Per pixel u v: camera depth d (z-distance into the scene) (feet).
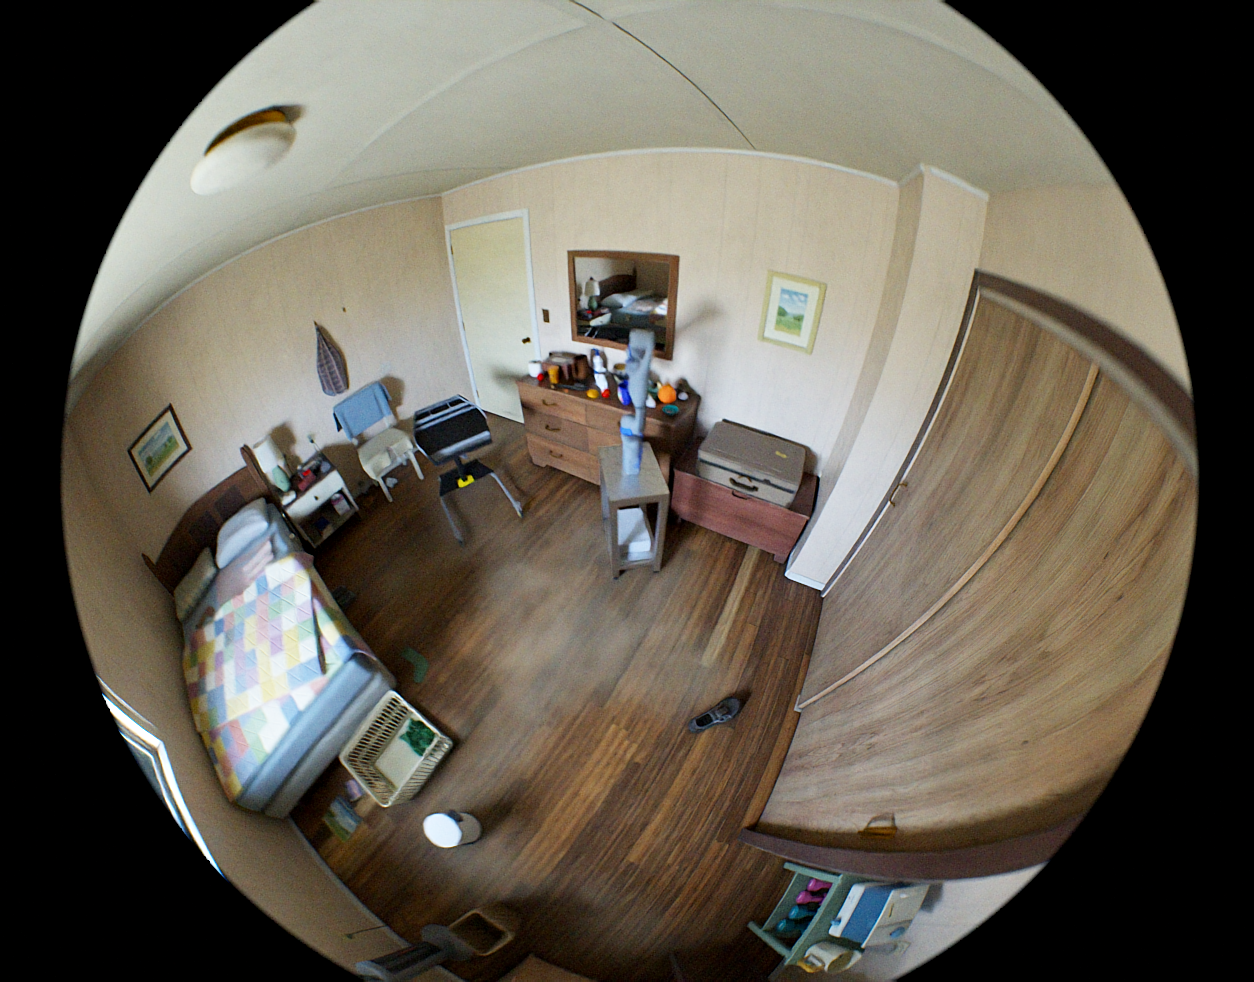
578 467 9.031
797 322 5.725
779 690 5.272
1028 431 1.552
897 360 3.761
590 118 2.998
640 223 5.967
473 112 2.165
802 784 3.152
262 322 4.530
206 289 2.655
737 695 5.278
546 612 6.567
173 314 1.986
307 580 4.279
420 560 7.303
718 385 7.426
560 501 8.930
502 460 10.176
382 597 6.422
